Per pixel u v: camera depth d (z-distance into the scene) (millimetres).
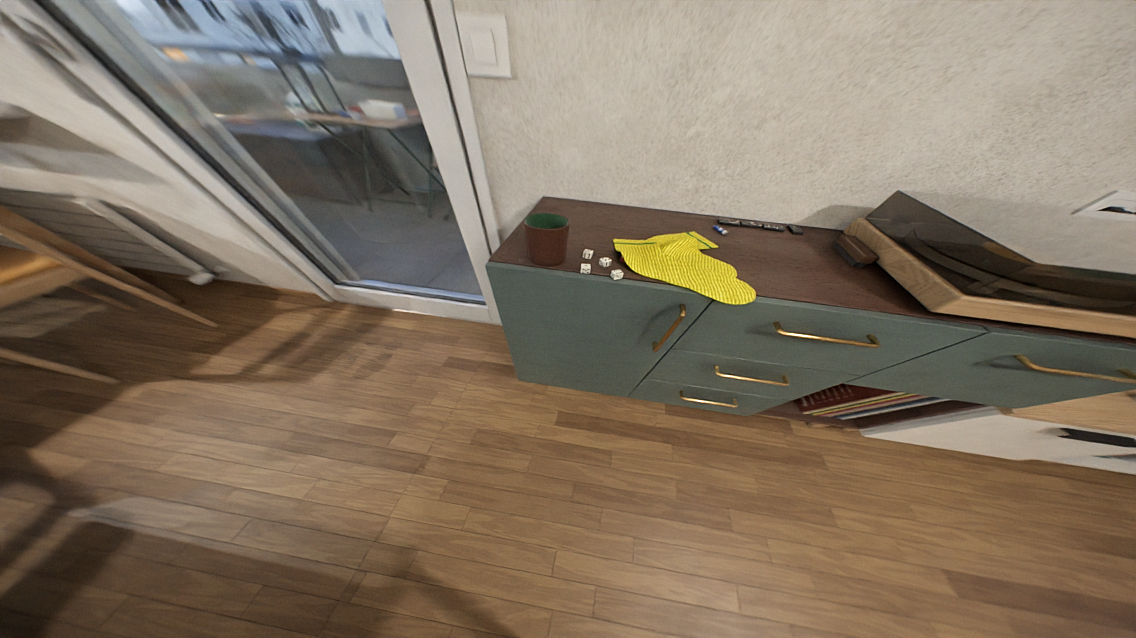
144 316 1281
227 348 1181
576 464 929
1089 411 662
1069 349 435
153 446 891
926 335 459
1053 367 479
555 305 550
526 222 437
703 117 531
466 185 737
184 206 982
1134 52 391
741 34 433
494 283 519
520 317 612
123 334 1201
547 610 681
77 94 634
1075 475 1005
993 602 742
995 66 421
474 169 684
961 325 437
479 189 730
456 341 1286
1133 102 431
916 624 702
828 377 631
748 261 540
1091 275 422
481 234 880
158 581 677
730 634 671
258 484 834
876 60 435
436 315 1400
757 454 990
